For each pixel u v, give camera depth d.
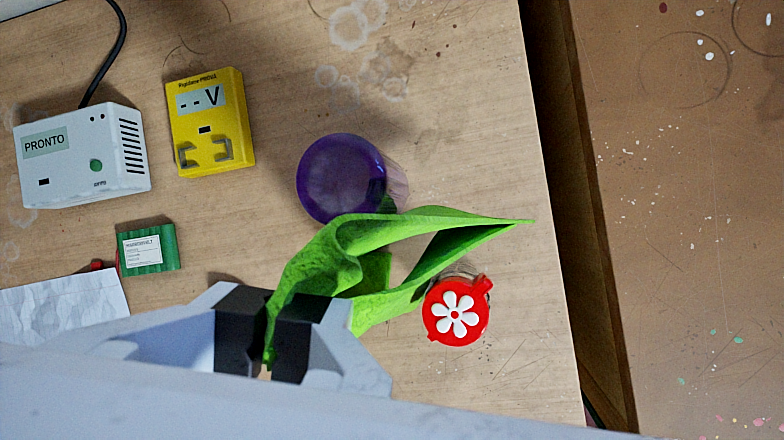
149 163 0.433
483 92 0.358
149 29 0.430
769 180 0.297
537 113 0.547
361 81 0.382
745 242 0.301
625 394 0.338
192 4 0.419
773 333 0.298
